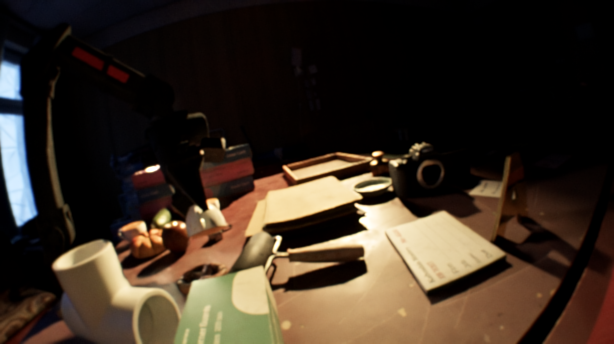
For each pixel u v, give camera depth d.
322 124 2.660
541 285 0.124
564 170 0.298
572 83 1.767
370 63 2.773
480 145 3.476
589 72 1.436
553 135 2.950
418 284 0.204
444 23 3.110
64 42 0.200
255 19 2.355
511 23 2.435
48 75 0.185
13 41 0.713
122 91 0.300
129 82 0.307
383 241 0.311
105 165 1.995
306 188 0.585
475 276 0.181
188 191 0.299
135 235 0.450
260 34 2.388
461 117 2.709
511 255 0.183
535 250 0.169
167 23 2.062
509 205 0.215
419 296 0.186
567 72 1.798
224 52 2.300
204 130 0.422
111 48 1.888
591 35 1.203
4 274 0.285
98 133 1.941
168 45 2.110
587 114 1.368
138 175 0.645
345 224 0.400
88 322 0.109
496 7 2.575
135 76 0.316
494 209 0.290
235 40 2.319
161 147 0.344
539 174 0.334
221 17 2.246
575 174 0.262
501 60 2.884
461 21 3.233
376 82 2.812
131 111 2.055
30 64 0.148
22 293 0.327
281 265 0.306
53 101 1.523
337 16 2.613
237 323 0.140
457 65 3.217
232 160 0.787
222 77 2.321
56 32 0.176
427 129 2.544
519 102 3.631
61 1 0.981
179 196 0.382
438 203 0.380
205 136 0.429
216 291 0.184
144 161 1.845
